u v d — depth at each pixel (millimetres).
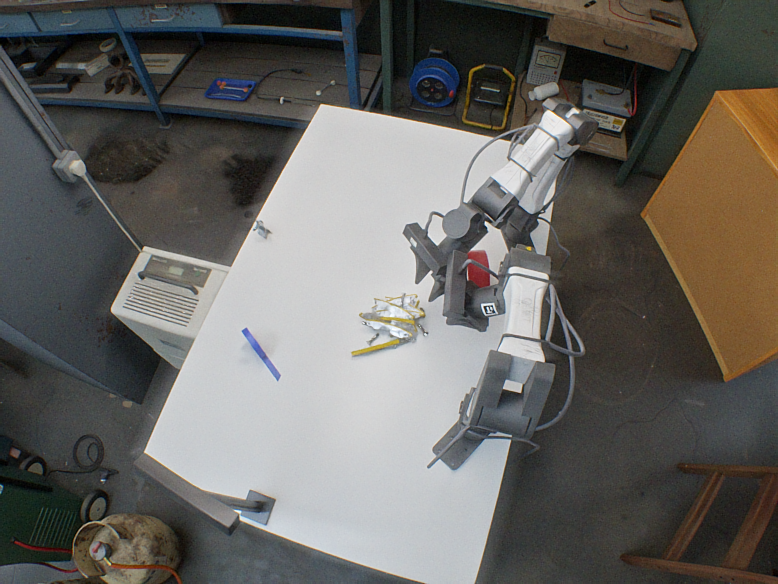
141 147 2469
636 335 1866
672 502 1532
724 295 1683
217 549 1512
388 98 2176
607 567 1441
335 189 1323
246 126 2503
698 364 1790
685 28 1493
